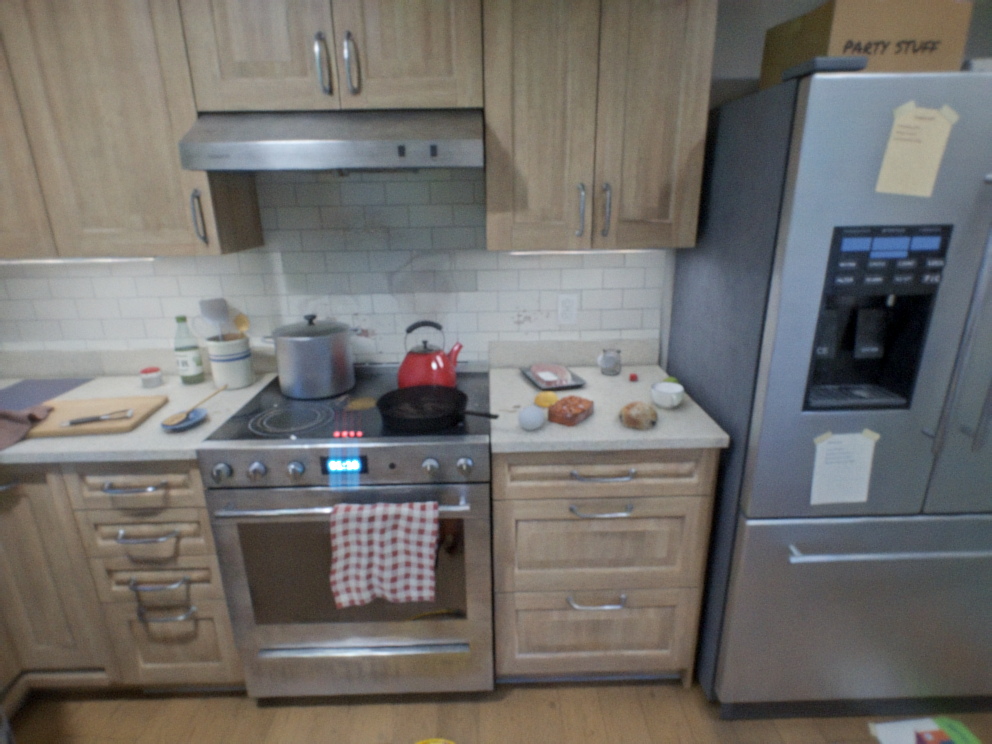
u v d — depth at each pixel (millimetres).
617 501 1509
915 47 1320
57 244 1550
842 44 1297
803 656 1540
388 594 1455
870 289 1213
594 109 1469
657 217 1567
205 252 1565
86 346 1973
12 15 1375
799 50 1395
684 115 1478
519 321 1976
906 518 1409
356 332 1784
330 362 1705
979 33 1726
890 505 1391
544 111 1469
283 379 1723
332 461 1413
